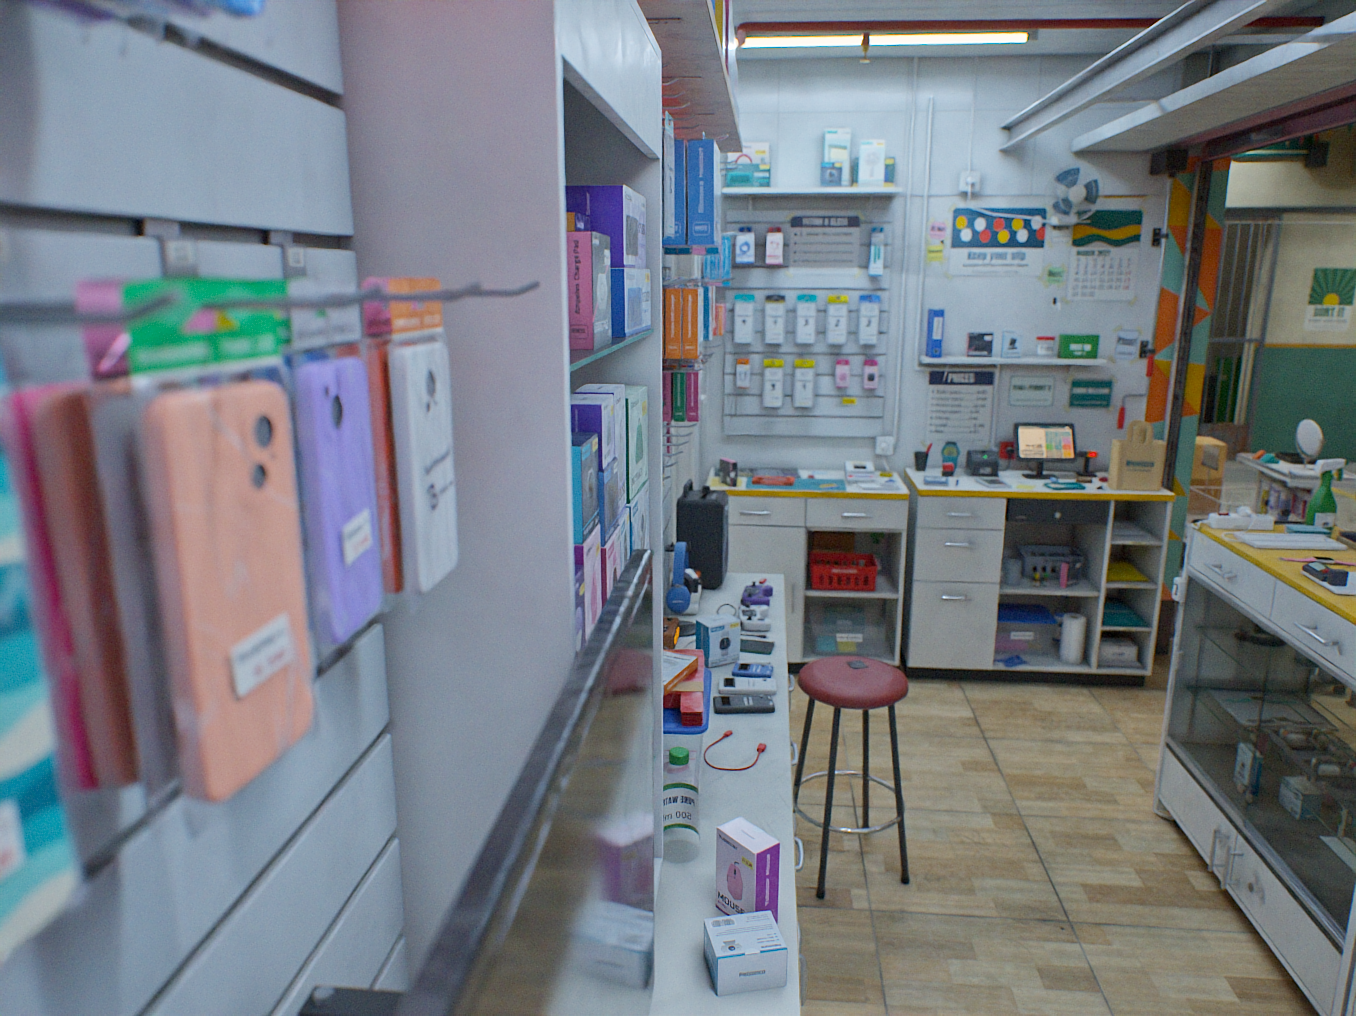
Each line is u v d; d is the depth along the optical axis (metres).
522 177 0.704
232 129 0.560
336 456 0.513
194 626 0.373
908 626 4.404
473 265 0.722
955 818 3.310
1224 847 2.831
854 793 3.468
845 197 4.394
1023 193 4.317
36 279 0.414
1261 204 9.271
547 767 0.494
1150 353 4.291
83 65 0.439
